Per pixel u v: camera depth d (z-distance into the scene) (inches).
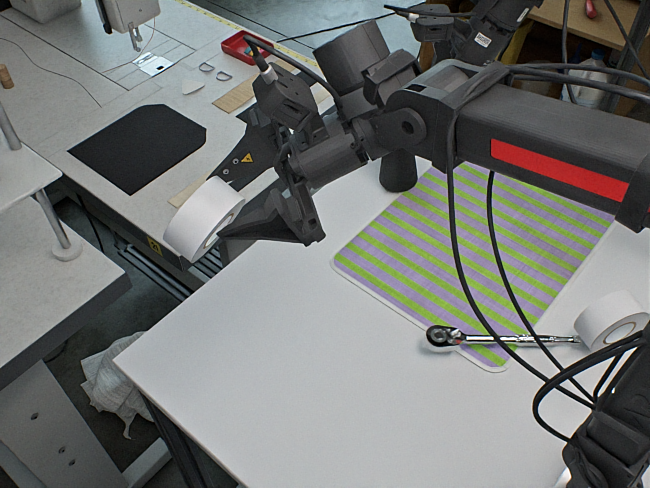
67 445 46.51
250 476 28.00
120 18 46.30
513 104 18.13
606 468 22.62
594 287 34.49
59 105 47.72
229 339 32.70
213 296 34.54
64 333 35.43
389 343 32.38
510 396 30.32
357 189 39.84
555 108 17.61
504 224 37.52
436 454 28.51
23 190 29.89
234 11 114.75
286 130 23.07
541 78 21.07
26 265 37.45
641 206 15.58
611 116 16.87
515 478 27.74
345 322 33.27
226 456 28.62
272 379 31.14
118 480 54.70
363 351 32.10
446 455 28.47
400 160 37.52
